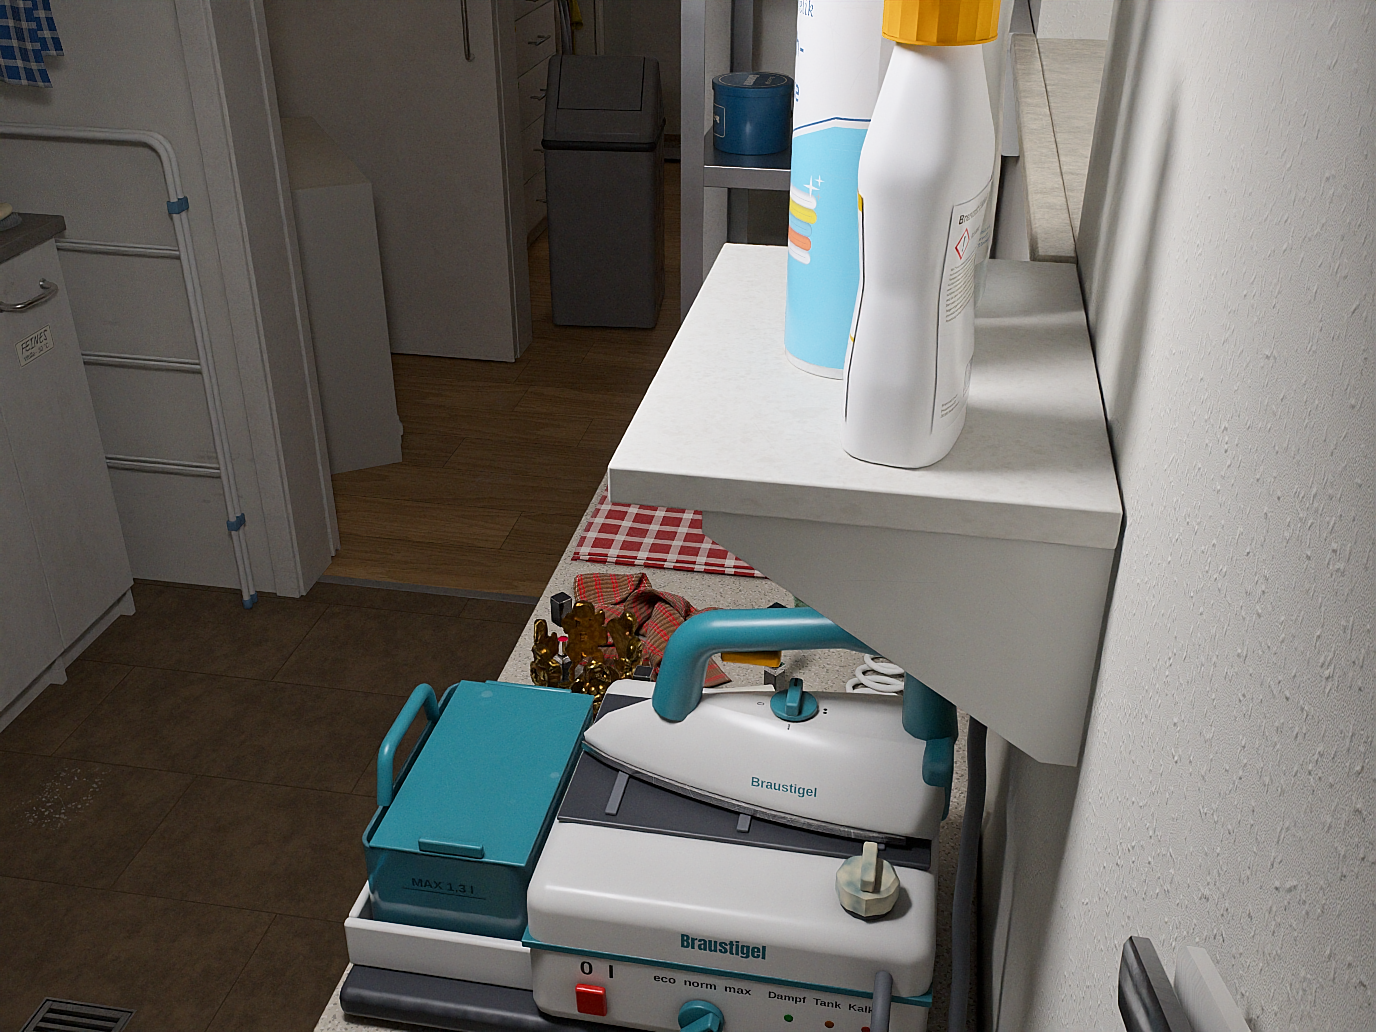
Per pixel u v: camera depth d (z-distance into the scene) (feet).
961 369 1.848
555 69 14.128
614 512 5.221
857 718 3.014
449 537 10.999
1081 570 1.822
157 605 10.111
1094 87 3.997
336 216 10.981
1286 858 0.954
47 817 8.109
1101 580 1.824
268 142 9.061
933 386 1.804
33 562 8.726
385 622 9.918
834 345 2.101
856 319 1.813
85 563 9.270
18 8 7.717
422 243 13.684
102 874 7.699
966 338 1.856
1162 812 1.382
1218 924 1.123
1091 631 1.863
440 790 3.194
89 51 8.504
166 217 8.946
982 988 3.321
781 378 2.134
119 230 9.055
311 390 10.019
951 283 1.760
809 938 2.769
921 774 2.897
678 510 5.252
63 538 9.007
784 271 2.578
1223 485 1.244
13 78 7.925
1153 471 1.609
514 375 13.886
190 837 7.956
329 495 10.493
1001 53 2.208
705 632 2.941
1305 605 0.961
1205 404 1.355
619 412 13.111
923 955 2.741
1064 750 1.964
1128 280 1.960
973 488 1.814
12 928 7.354
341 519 11.253
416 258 13.774
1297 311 1.054
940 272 1.740
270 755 8.601
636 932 2.839
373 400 11.808
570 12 18.618
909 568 1.869
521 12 15.865
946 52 1.657
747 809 3.007
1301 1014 0.894
